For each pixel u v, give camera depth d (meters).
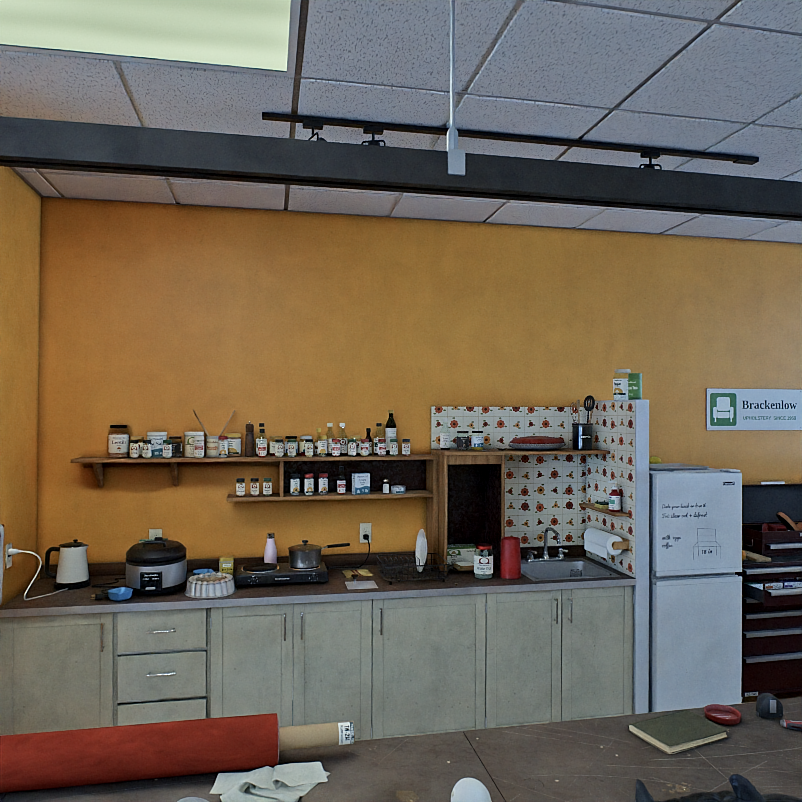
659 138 2.908
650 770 1.807
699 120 2.724
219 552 3.896
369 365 4.081
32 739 1.699
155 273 3.843
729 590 3.820
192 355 3.878
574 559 4.203
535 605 3.648
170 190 3.648
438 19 2.029
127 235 3.815
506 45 2.172
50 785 1.679
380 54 2.232
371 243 4.091
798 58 2.234
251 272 3.949
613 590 3.734
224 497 3.905
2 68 2.317
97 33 2.107
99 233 3.785
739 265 4.593
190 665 3.287
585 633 3.704
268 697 3.364
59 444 3.733
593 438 4.239
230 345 3.921
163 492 3.839
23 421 3.485
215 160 1.269
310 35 2.119
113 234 3.800
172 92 2.499
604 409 4.102
